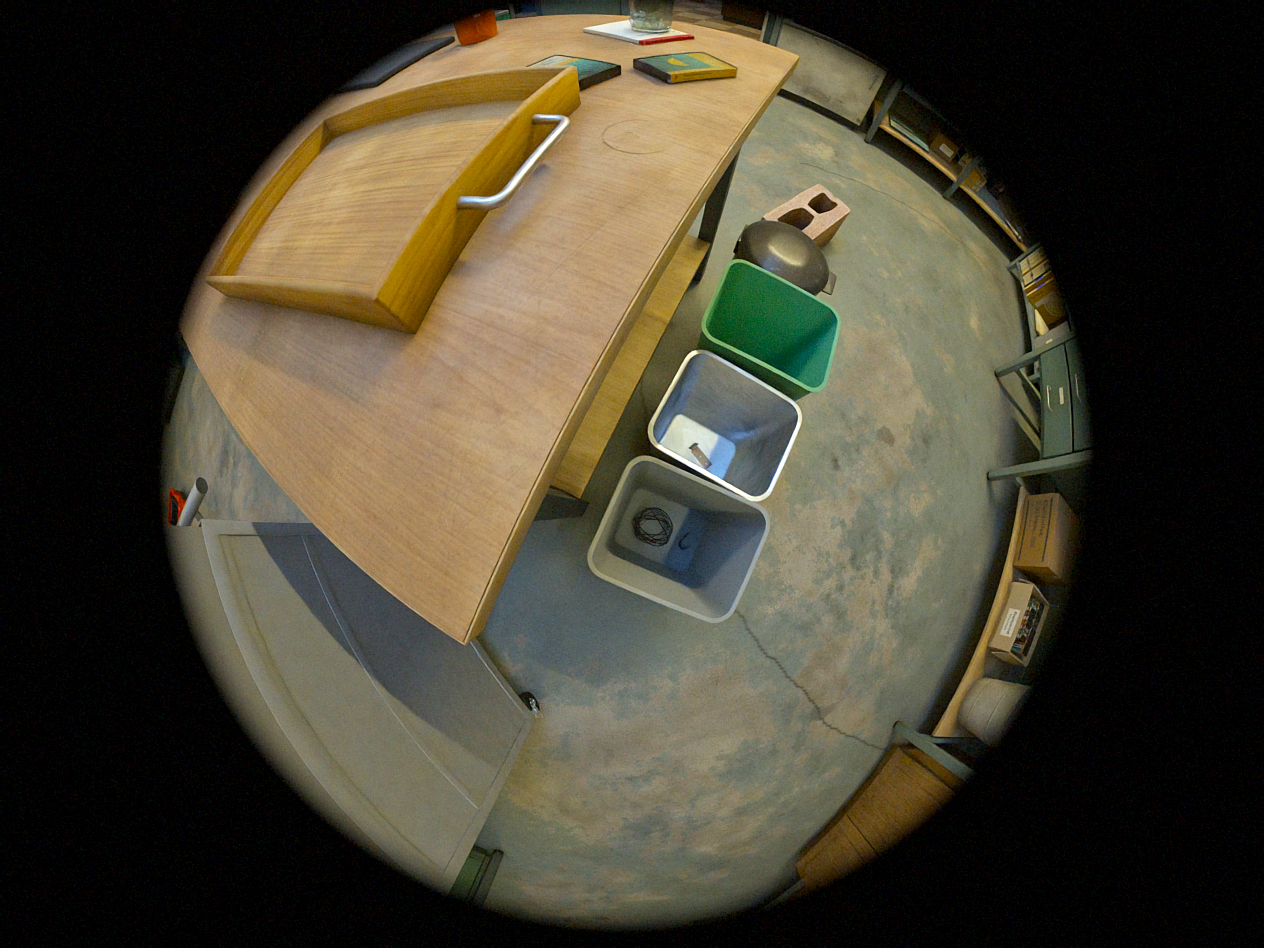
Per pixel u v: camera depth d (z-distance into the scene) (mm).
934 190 1214
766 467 701
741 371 660
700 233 861
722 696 922
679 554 975
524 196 234
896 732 870
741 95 260
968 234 1173
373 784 285
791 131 1225
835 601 954
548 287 221
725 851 812
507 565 216
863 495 994
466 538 201
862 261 1107
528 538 988
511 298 221
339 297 173
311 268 223
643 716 917
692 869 796
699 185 234
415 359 216
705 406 892
